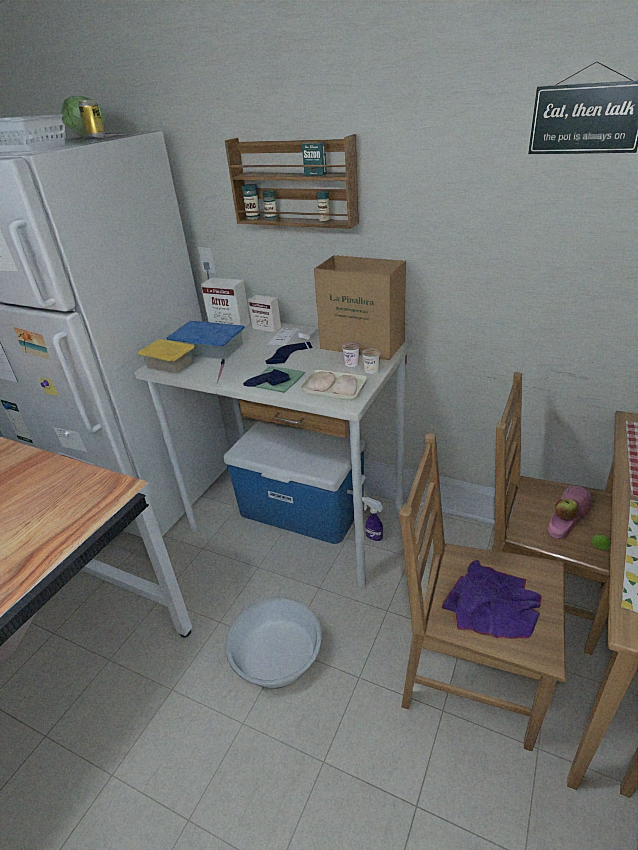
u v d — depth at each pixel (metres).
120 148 1.902
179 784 1.665
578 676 1.861
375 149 1.849
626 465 1.641
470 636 1.524
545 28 1.486
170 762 1.721
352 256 2.040
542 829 1.503
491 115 1.650
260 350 2.161
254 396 1.869
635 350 1.837
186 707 1.868
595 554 1.738
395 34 1.644
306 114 1.885
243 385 1.927
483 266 1.904
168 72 2.018
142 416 2.256
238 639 2.018
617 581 1.289
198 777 1.678
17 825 1.603
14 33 2.211
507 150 1.682
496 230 1.821
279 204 2.113
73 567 1.450
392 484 2.642
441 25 1.583
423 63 1.653
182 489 2.430
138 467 2.292
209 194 2.224
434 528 1.697
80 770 1.720
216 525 2.616
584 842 1.472
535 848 1.469
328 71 1.780
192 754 1.736
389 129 1.795
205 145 2.113
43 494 1.689
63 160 1.710
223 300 2.299
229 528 2.593
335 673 1.934
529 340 1.976
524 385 2.079
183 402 2.489
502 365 2.074
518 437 1.969
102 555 2.503
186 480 2.621
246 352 2.155
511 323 1.971
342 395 1.779
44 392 2.145
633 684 1.825
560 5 1.447
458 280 1.970
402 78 1.699
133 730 1.814
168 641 2.093
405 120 1.760
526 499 1.974
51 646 2.112
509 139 1.664
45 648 2.106
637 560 1.333
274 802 1.606
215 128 2.058
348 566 2.343
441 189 1.827
